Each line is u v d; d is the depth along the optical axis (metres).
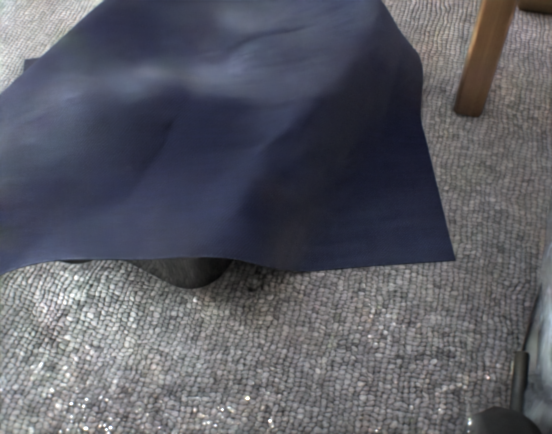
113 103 0.530
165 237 0.481
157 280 0.563
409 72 0.639
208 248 0.473
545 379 0.429
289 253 0.543
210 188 0.507
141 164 0.523
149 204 0.505
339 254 0.568
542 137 0.635
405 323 0.531
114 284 0.562
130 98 0.533
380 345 0.521
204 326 0.536
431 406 0.492
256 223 0.495
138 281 0.563
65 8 0.776
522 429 0.332
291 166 0.522
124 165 0.522
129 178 0.518
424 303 0.540
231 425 0.490
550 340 0.443
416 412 0.490
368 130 0.613
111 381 0.513
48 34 0.751
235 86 0.566
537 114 0.652
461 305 0.538
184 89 0.543
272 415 0.493
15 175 0.507
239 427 0.489
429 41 0.718
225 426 0.490
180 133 0.531
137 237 0.480
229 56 0.600
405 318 0.533
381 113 0.623
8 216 0.477
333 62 0.575
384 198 0.600
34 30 0.756
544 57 0.697
